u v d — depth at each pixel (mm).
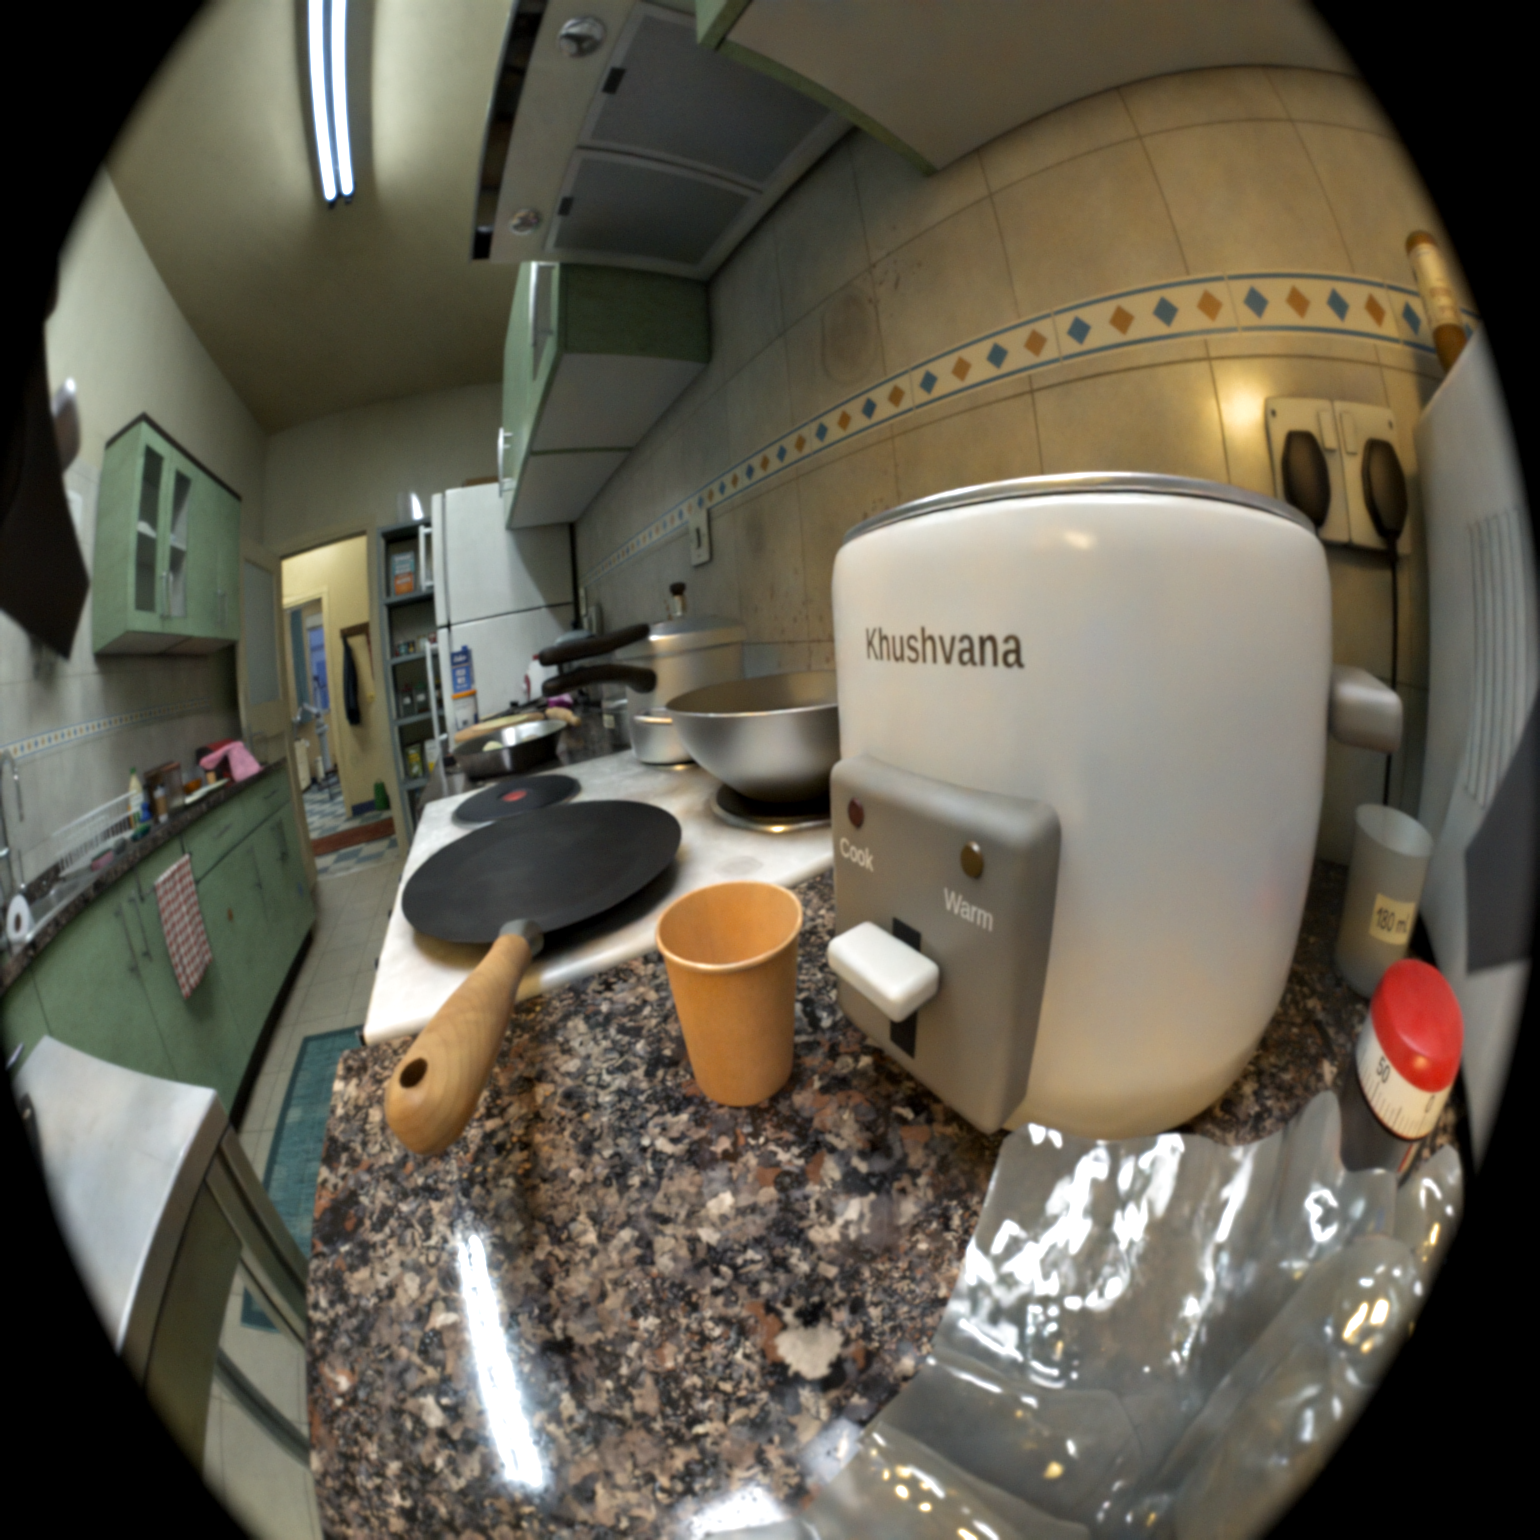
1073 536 97
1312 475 141
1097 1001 105
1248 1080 106
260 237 708
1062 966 111
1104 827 101
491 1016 149
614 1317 103
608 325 749
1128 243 247
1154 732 90
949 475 496
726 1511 50
